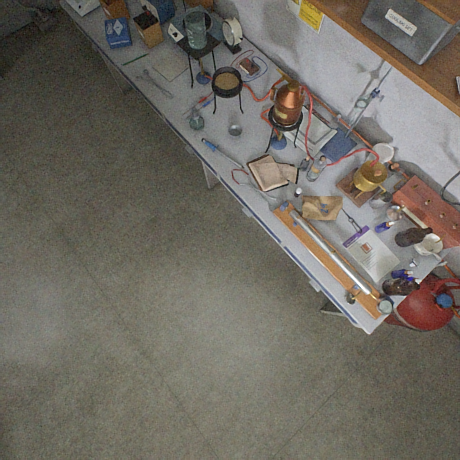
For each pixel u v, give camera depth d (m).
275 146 1.274
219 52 1.452
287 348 1.755
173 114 1.347
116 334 1.796
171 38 1.451
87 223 2.015
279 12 1.201
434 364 1.715
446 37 0.661
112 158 2.164
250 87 1.385
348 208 1.195
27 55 2.476
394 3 0.674
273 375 1.712
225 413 1.659
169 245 1.958
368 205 1.197
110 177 2.118
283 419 1.645
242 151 1.283
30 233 2.001
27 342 1.791
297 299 1.839
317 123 1.302
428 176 1.151
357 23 0.771
